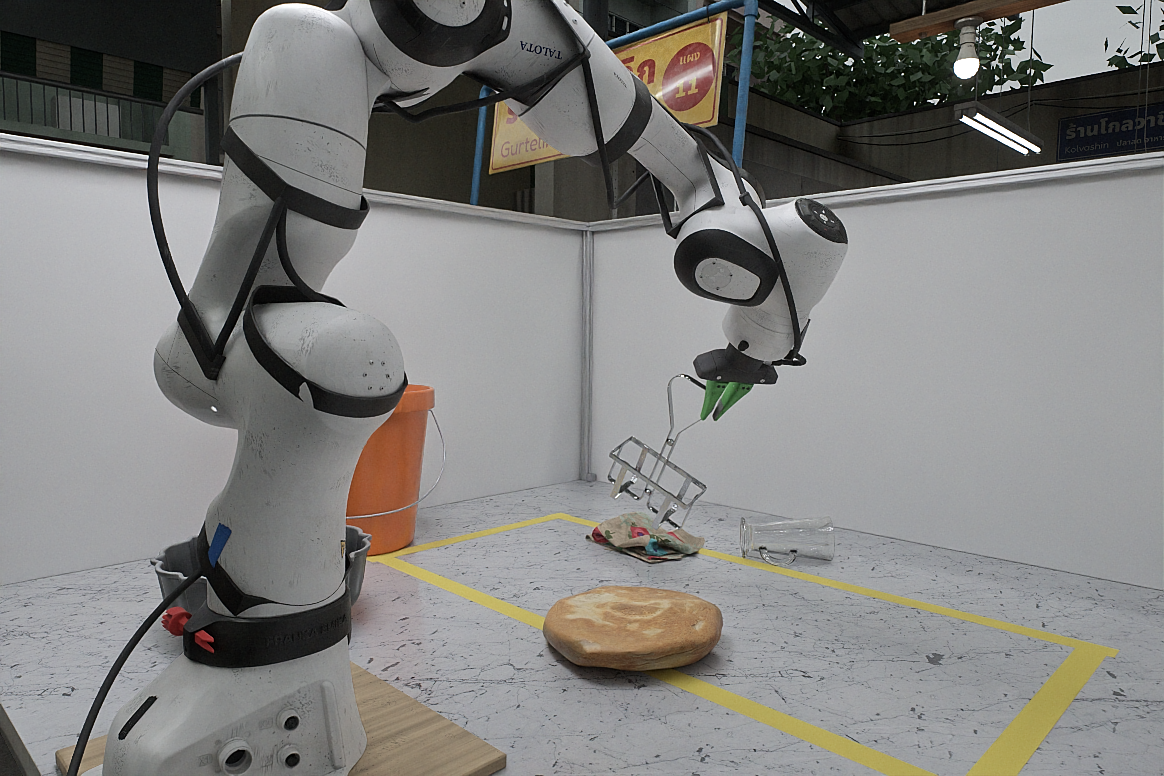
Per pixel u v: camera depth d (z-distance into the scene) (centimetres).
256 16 381.0
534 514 161.5
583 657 84.5
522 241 181.3
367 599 109.8
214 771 58.1
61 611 104.0
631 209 358.3
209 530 62.4
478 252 172.4
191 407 64.9
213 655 60.5
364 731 70.1
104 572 120.7
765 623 102.3
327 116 62.0
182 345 63.5
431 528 149.3
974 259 133.2
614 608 94.9
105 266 121.1
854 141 779.3
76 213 117.9
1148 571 118.1
